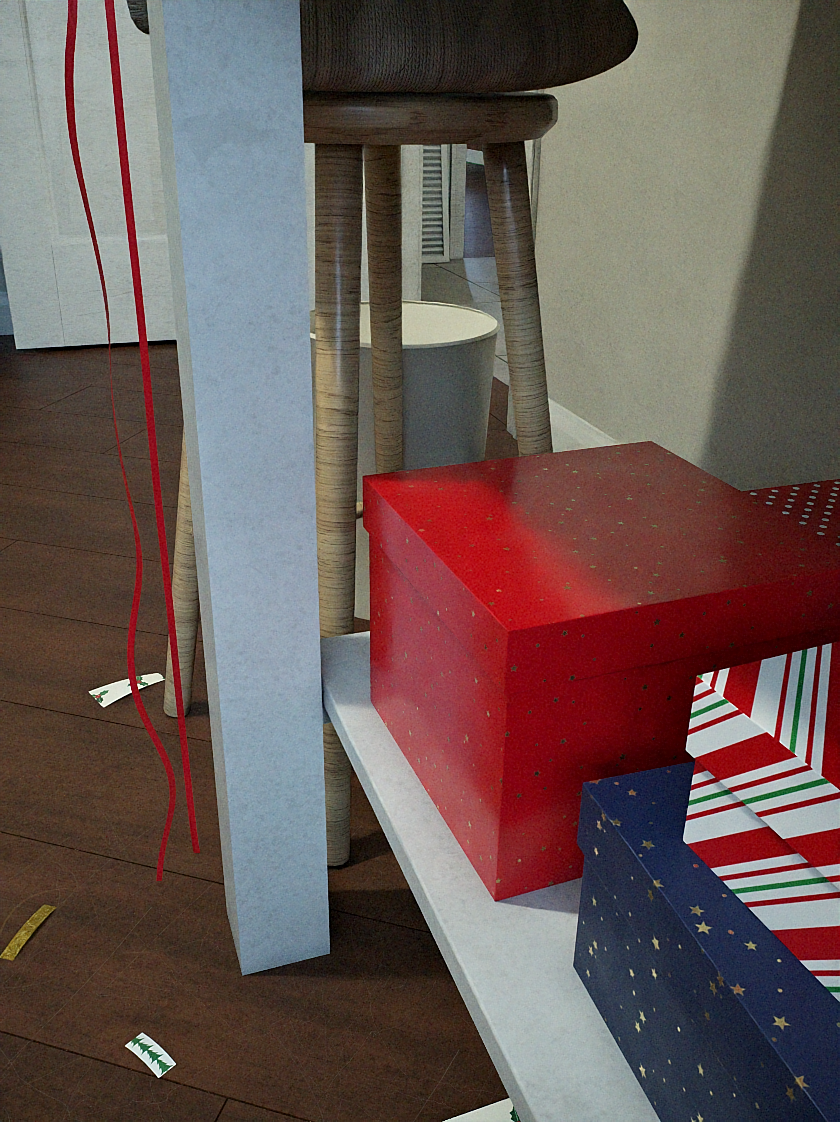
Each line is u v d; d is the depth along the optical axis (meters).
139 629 1.291
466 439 1.239
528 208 0.865
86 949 0.824
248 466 0.633
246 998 0.784
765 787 0.360
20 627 1.291
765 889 0.374
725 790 0.387
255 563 0.661
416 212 2.713
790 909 0.363
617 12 0.715
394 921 0.857
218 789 0.788
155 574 1.431
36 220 2.382
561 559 0.529
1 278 2.619
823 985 0.353
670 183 1.414
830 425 1.179
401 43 0.666
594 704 0.503
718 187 1.315
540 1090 0.436
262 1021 0.765
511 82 0.710
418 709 0.606
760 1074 0.340
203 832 0.952
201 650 1.248
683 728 0.533
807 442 1.219
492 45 0.686
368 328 1.370
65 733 1.089
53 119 2.315
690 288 1.401
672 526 0.570
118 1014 0.769
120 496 1.685
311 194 2.566
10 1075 0.721
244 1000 0.782
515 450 1.922
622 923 0.436
